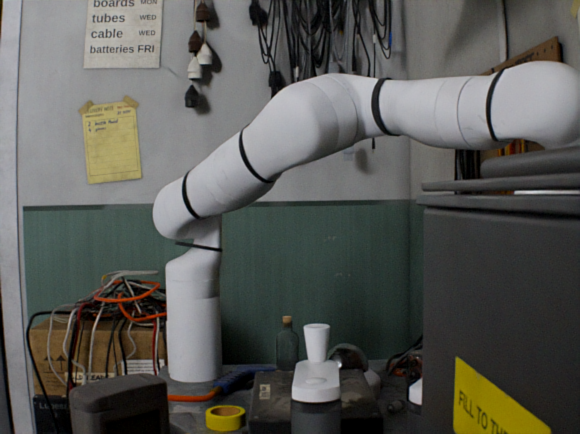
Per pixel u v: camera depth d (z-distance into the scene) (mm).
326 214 1768
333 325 1779
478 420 214
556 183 159
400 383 1057
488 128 549
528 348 176
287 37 1663
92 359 1437
